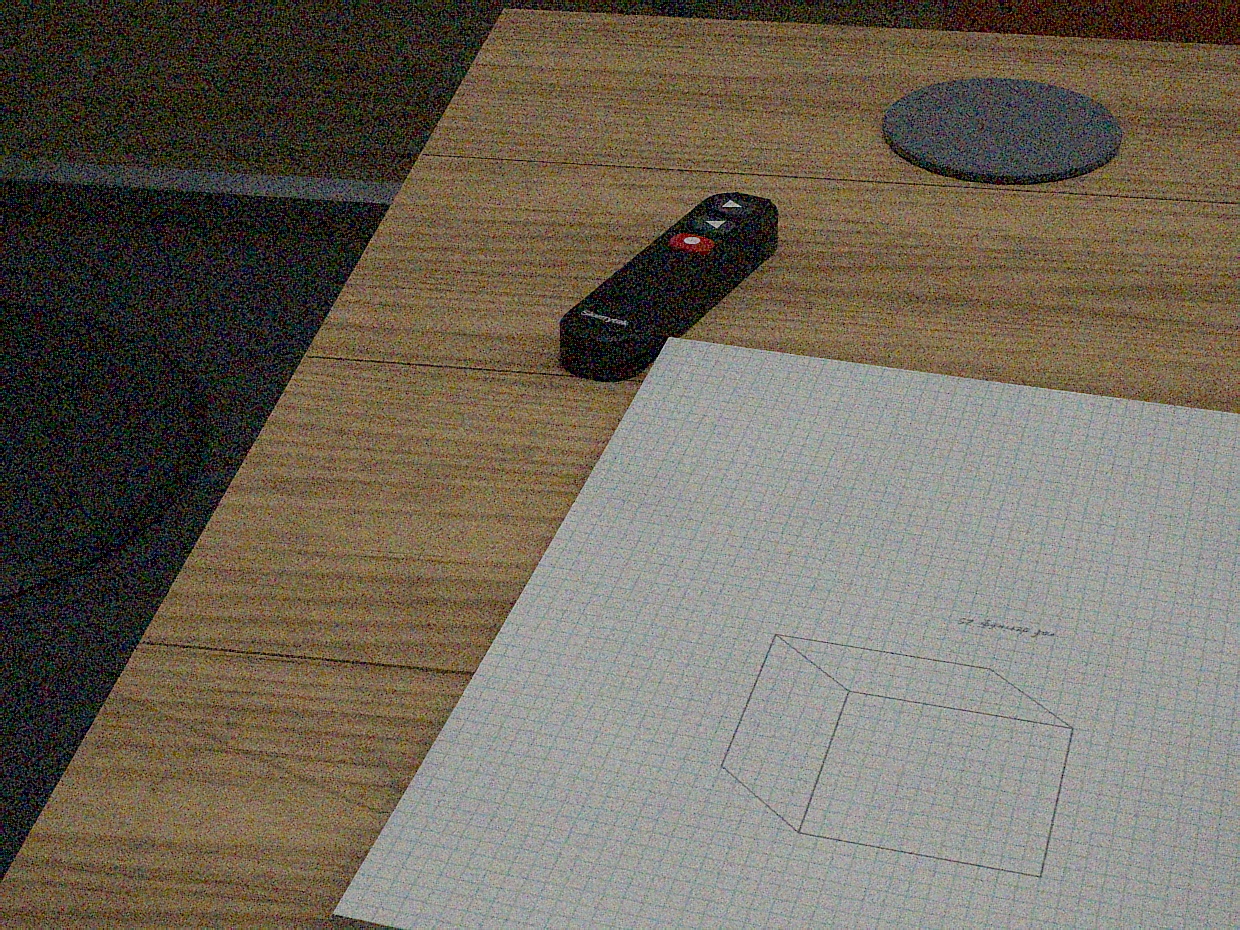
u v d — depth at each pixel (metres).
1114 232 0.879
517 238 0.881
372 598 0.684
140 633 1.928
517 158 0.942
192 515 2.077
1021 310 0.828
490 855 0.578
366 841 0.594
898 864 0.574
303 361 0.804
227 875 0.584
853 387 0.771
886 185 0.916
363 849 0.592
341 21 3.073
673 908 0.561
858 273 0.854
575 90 0.999
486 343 0.813
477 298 0.841
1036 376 0.789
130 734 0.632
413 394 0.784
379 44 3.004
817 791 0.598
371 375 0.795
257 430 2.199
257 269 2.477
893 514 0.707
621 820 0.589
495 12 3.094
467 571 0.695
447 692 0.646
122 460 2.111
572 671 0.642
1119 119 0.967
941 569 0.681
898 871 0.572
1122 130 0.957
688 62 1.024
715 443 0.742
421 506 0.726
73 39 3.031
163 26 3.066
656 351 0.801
